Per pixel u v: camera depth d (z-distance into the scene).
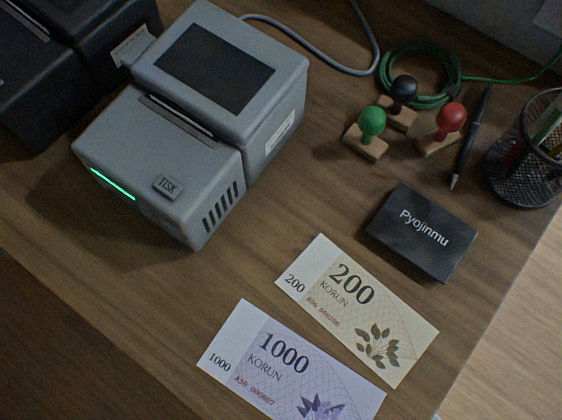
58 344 1.366
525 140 0.440
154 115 0.453
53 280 0.492
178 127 0.449
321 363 0.463
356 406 0.450
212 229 0.491
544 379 1.331
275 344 0.469
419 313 0.480
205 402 0.452
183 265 0.498
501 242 0.506
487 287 0.489
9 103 0.461
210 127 0.450
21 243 0.506
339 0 0.619
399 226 0.495
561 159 0.523
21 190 0.527
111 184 0.466
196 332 0.474
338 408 0.449
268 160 0.521
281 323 0.477
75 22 0.472
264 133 0.463
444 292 0.487
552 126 0.410
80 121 0.557
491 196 0.524
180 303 0.484
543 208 0.519
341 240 0.507
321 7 0.615
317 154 0.542
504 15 0.562
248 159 0.467
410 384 0.457
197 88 0.444
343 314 0.479
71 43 0.485
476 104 0.564
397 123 0.546
